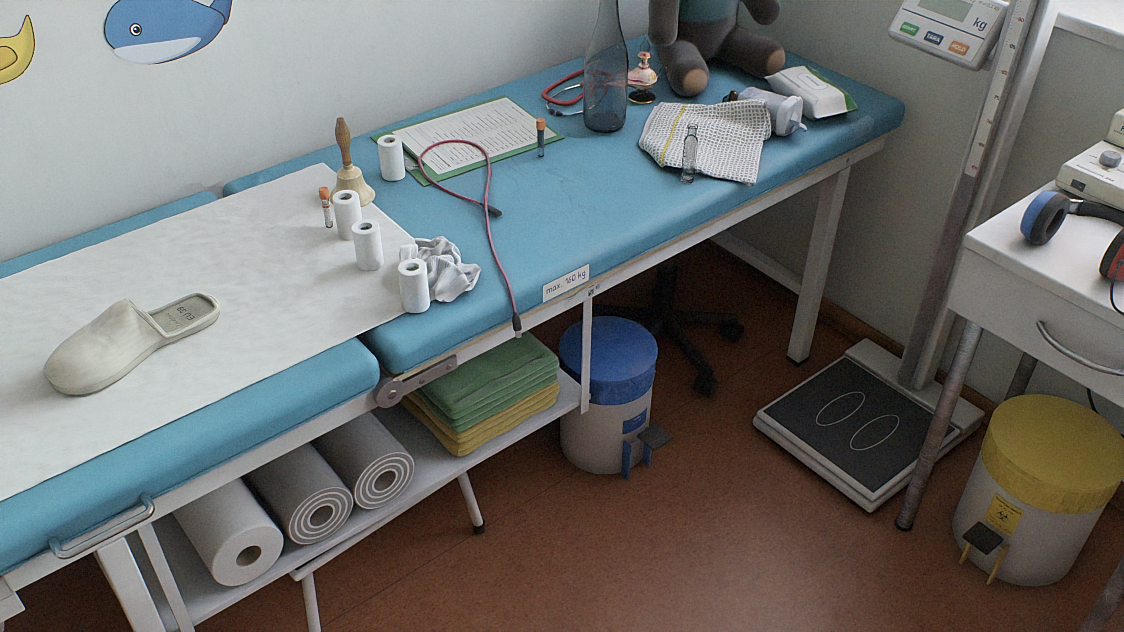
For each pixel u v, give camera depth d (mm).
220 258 1662
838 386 2322
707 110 1998
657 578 1984
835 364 2380
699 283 2726
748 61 2153
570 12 2237
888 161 2262
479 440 1847
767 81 2170
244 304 1568
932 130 2136
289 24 1818
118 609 1927
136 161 1765
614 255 1713
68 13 1568
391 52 1989
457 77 2128
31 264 1653
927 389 2311
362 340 1556
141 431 1355
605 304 2529
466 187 1837
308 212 1767
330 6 1852
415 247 1607
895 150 2234
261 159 1925
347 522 1732
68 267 1644
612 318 2145
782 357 2492
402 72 2031
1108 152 1649
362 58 1954
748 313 2626
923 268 2307
